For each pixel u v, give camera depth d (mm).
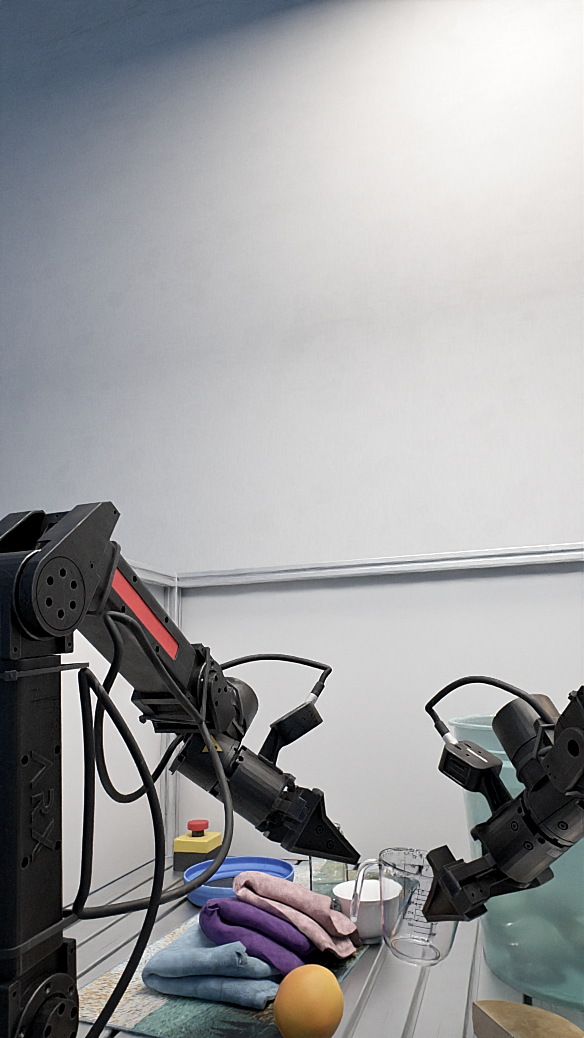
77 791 1098
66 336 1819
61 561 436
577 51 1557
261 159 1754
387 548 1439
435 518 1423
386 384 1519
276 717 1341
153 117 1895
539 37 1593
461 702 1245
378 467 1483
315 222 1665
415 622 1300
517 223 1510
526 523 1367
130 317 1770
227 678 739
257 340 1642
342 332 1579
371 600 1335
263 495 1550
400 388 1508
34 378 1820
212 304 1703
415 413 1485
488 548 1378
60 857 431
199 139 1829
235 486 1576
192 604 1448
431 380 1490
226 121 1815
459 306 1508
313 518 1502
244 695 724
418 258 1563
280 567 1374
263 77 1810
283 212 1699
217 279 1715
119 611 520
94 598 501
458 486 1423
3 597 411
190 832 1286
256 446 1582
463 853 1191
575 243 1461
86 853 439
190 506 1599
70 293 1847
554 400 1403
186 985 727
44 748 427
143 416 1692
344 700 1309
